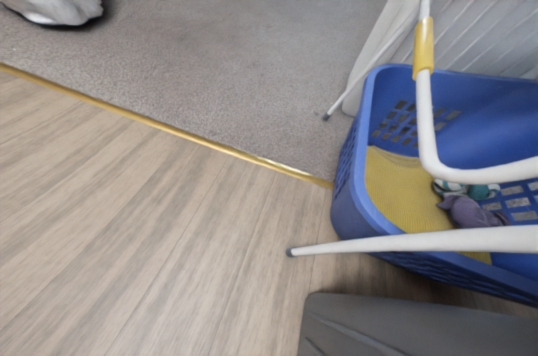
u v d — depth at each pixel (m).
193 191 0.563
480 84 0.544
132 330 0.406
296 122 0.765
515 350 0.122
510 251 0.161
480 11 0.519
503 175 0.143
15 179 0.538
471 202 0.453
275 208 0.562
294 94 0.855
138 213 0.516
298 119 0.775
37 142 0.596
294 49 1.044
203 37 0.998
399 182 0.554
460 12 0.524
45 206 0.509
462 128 0.618
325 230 0.544
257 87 0.853
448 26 0.544
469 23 0.536
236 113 0.755
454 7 0.520
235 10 1.175
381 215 0.303
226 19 1.114
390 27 0.585
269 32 1.103
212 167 0.613
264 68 0.931
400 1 0.590
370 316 0.221
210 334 0.410
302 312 0.443
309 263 0.495
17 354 0.391
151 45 0.906
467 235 0.175
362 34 1.181
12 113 0.636
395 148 0.716
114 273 0.448
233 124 0.722
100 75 0.766
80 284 0.436
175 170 0.593
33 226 0.486
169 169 0.593
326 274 0.487
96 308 0.419
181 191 0.559
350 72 0.982
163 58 0.873
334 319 0.292
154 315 0.417
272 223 0.538
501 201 0.522
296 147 0.696
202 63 0.893
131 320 0.412
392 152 0.723
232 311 0.430
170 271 0.456
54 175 0.551
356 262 0.510
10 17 0.846
